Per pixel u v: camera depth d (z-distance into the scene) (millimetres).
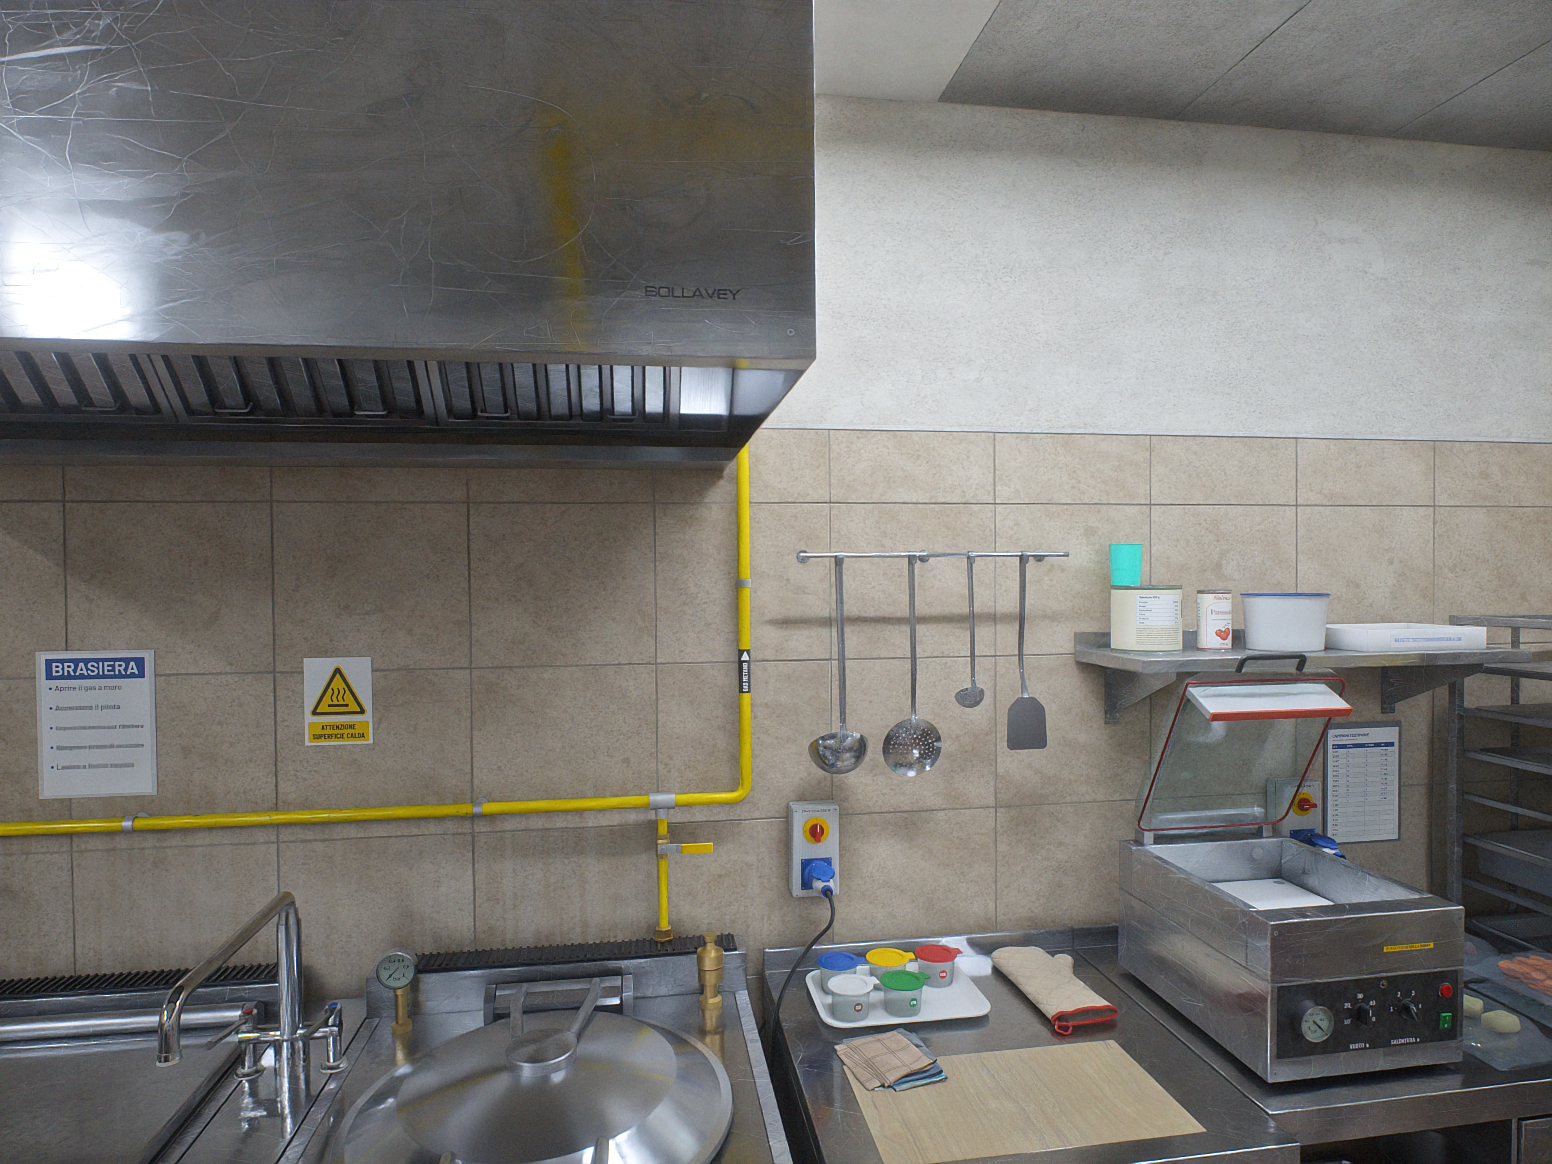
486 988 1823
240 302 913
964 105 2133
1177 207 2220
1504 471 2366
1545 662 2289
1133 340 2208
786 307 998
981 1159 1378
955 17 1796
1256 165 2252
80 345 910
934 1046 1713
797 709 2087
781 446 2071
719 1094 1514
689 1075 1518
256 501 1905
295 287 921
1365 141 2297
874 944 2082
